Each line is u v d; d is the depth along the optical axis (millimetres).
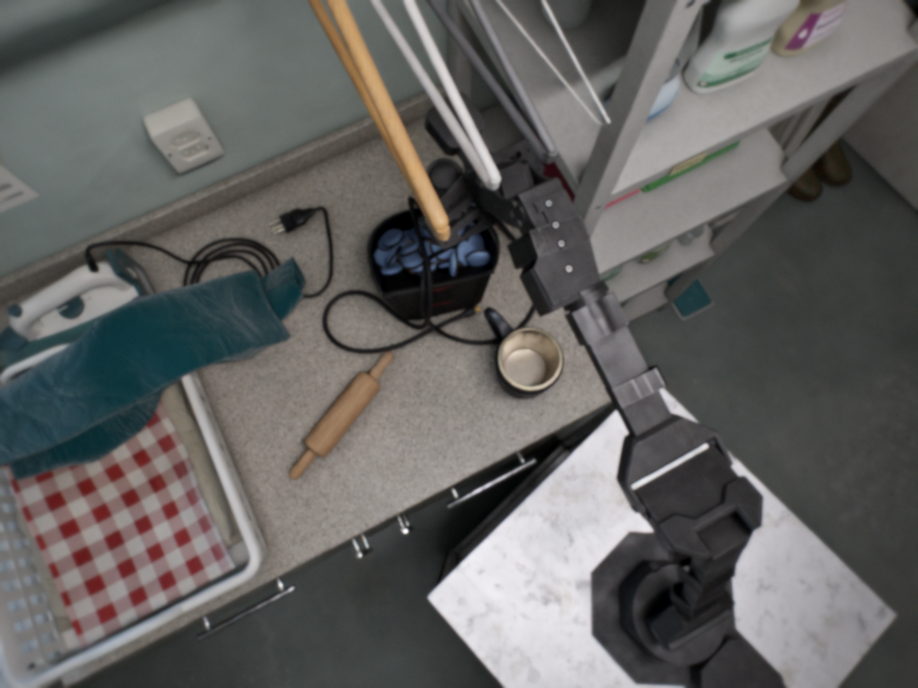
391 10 919
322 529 970
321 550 962
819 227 2080
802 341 1977
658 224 1191
